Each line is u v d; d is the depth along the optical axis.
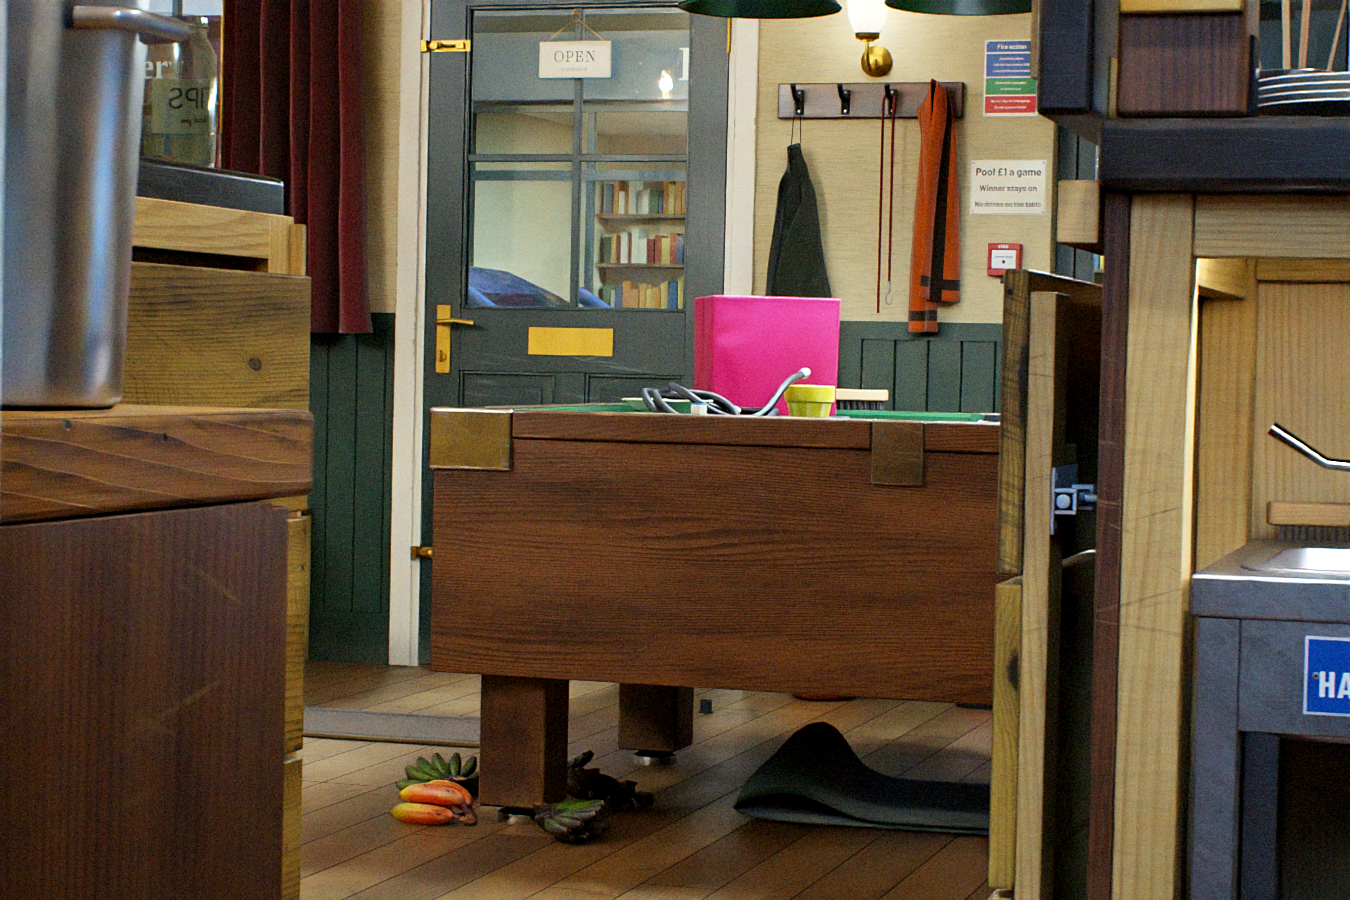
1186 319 1.919
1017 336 2.017
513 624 5.289
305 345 2.639
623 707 6.176
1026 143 7.465
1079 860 2.326
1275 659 1.912
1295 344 2.389
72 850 0.919
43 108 0.957
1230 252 1.914
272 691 1.067
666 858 5.034
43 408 0.974
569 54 7.845
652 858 5.030
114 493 0.939
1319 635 1.902
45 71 0.957
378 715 6.863
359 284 7.915
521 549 5.280
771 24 7.676
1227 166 1.878
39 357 0.966
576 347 7.873
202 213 2.529
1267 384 2.397
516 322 7.932
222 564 1.019
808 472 5.102
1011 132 7.476
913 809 5.521
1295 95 1.938
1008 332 2.019
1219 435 2.368
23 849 0.889
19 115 0.950
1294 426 2.391
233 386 2.495
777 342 5.701
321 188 7.933
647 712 6.159
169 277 2.371
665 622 5.195
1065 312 2.050
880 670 5.069
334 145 7.974
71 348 0.979
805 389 5.513
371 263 8.065
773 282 7.528
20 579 0.882
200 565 1.002
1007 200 7.481
